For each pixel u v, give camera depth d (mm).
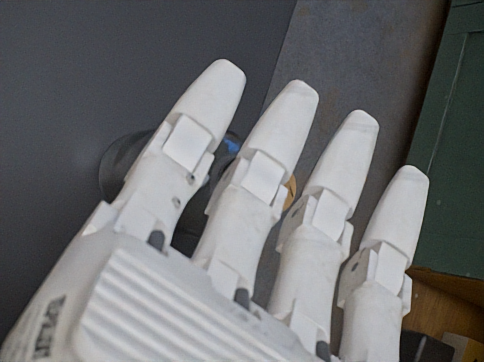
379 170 1377
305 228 170
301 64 1264
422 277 1250
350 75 1327
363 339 156
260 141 177
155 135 158
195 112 167
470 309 1380
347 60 1322
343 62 1317
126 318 86
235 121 332
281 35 344
